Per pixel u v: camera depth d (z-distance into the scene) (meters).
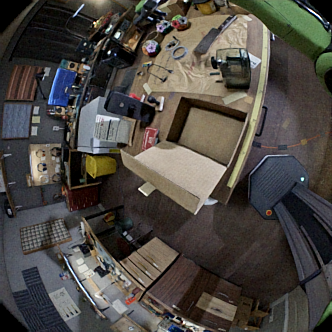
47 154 1.592
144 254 1.288
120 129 0.515
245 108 0.297
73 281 0.810
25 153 1.210
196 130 0.387
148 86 0.483
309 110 0.596
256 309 0.678
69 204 1.954
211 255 1.265
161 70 0.439
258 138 0.939
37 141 1.364
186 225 1.429
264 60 0.227
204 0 0.188
